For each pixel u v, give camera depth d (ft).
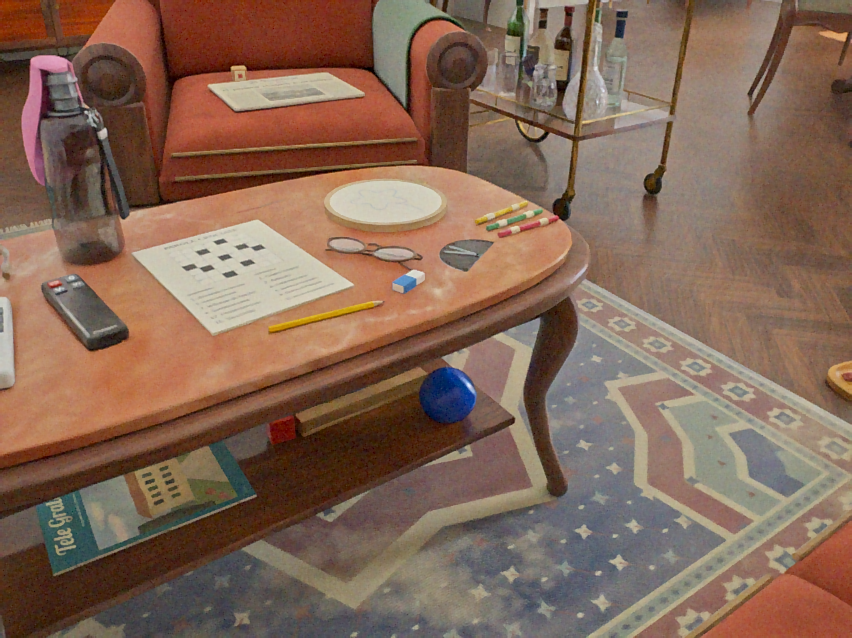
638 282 6.306
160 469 3.471
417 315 2.819
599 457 4.362
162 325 2.728
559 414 4.706
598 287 6.178
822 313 5.902
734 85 12.517
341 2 6.514
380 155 5.397
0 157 8.799
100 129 2.907
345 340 2.660
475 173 8.556
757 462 4.343
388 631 3.332
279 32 6.464
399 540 3.793
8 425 2.222
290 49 6.547
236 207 3.700
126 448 2.232
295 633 3.315
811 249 6.935
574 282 3.247
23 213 7.368
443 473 4.225
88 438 2.217
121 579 2.941
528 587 3.552
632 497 4.082
